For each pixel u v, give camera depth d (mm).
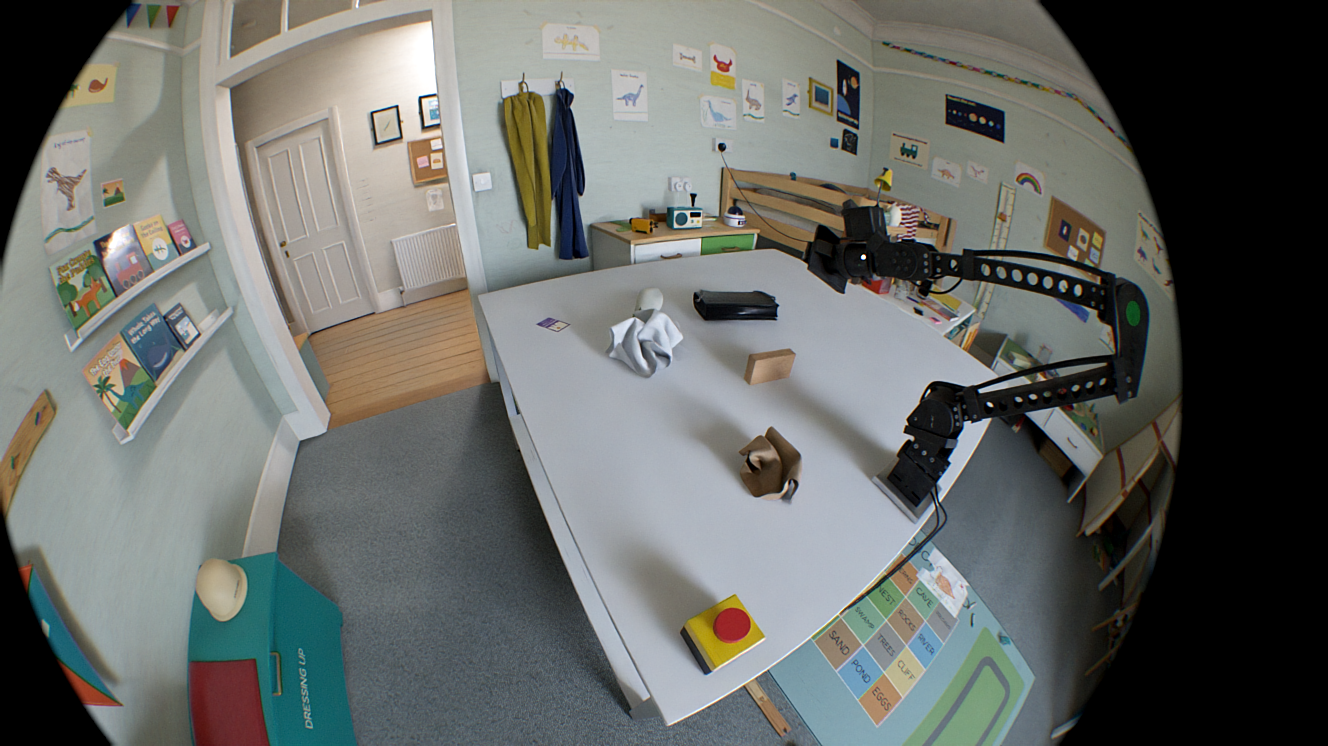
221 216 992
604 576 443
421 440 1784
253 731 305
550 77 1328
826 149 2104
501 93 1297
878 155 2214
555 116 1385
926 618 768
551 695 838
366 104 2136
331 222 2621
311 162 2222
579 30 1205
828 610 353
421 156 2630
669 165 1818
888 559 386
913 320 1002
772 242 2428
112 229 363
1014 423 1406
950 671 546
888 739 464
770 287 1205
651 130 1659
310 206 2437
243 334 1355
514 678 883
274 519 1266
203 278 1021
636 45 1331
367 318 3183
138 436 538
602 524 511
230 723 287
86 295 277
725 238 1689
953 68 985
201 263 998
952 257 310
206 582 525
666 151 1761
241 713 330
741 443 619
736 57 1495
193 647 412
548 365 856
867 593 577
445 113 1255
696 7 1236
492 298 1217
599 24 1209
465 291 3460
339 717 607
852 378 748
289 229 2448
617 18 1207
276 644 563
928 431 397
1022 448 1219
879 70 1665
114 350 442
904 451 453
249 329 1362
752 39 1429
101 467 331
